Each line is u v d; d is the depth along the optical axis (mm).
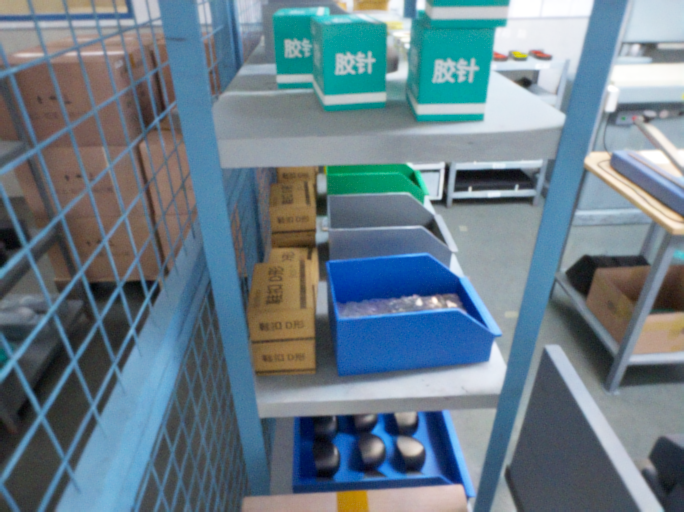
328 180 1221
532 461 655
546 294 642
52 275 2831
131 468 426
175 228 2400
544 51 3381
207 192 547
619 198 3190
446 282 918
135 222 2380
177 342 566
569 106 509
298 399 744
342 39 562
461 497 719
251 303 727
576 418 533
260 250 1261
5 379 1958
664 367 2121
